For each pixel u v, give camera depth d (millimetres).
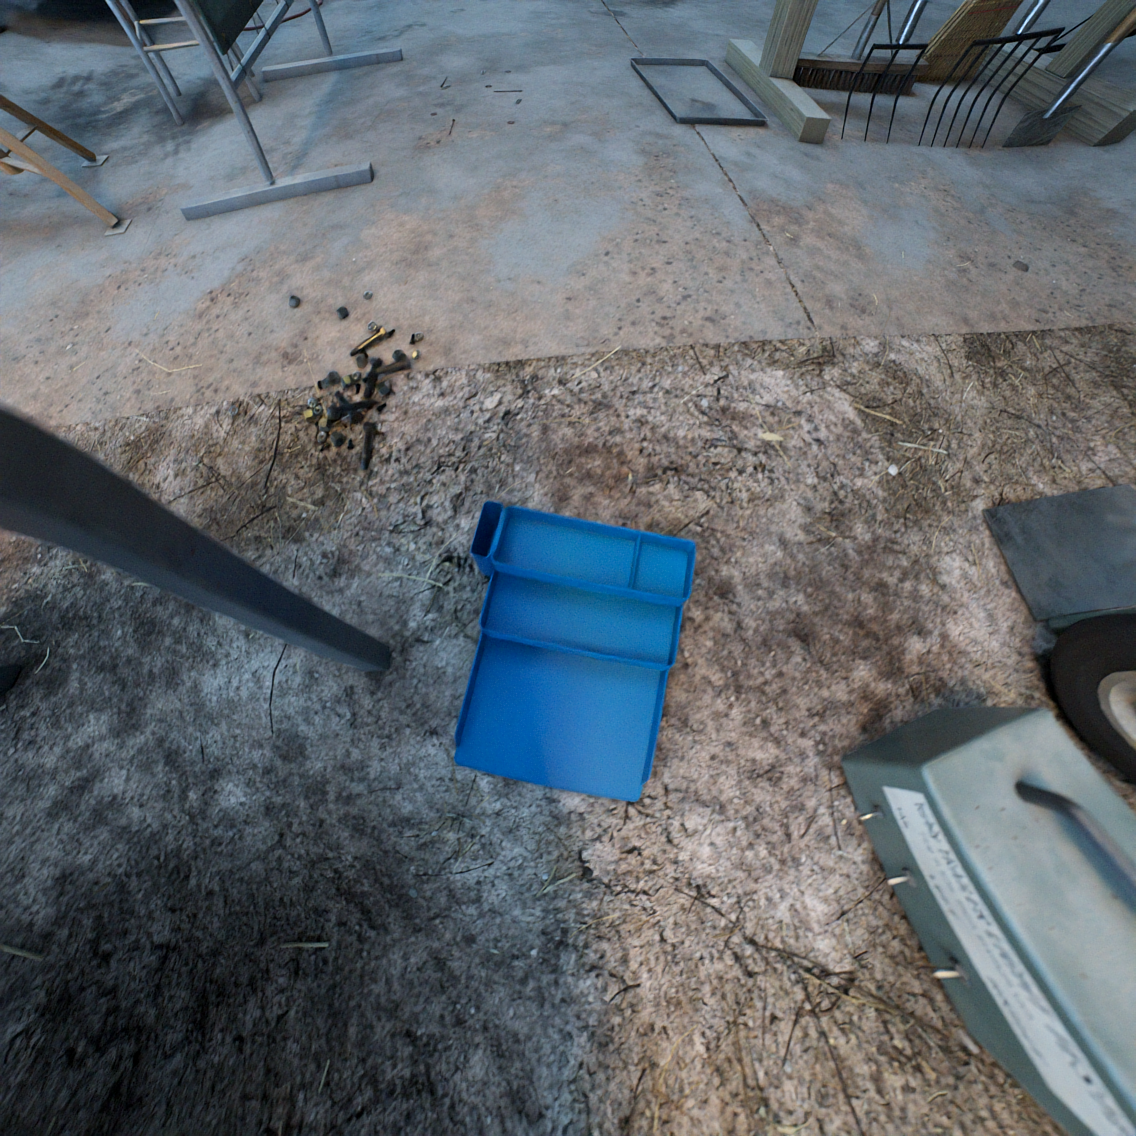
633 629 646
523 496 786
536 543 665
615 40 1743
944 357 945
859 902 512
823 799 569
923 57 1634
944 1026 472
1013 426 862
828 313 986
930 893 451
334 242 1079
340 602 701
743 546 749
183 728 598
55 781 564
